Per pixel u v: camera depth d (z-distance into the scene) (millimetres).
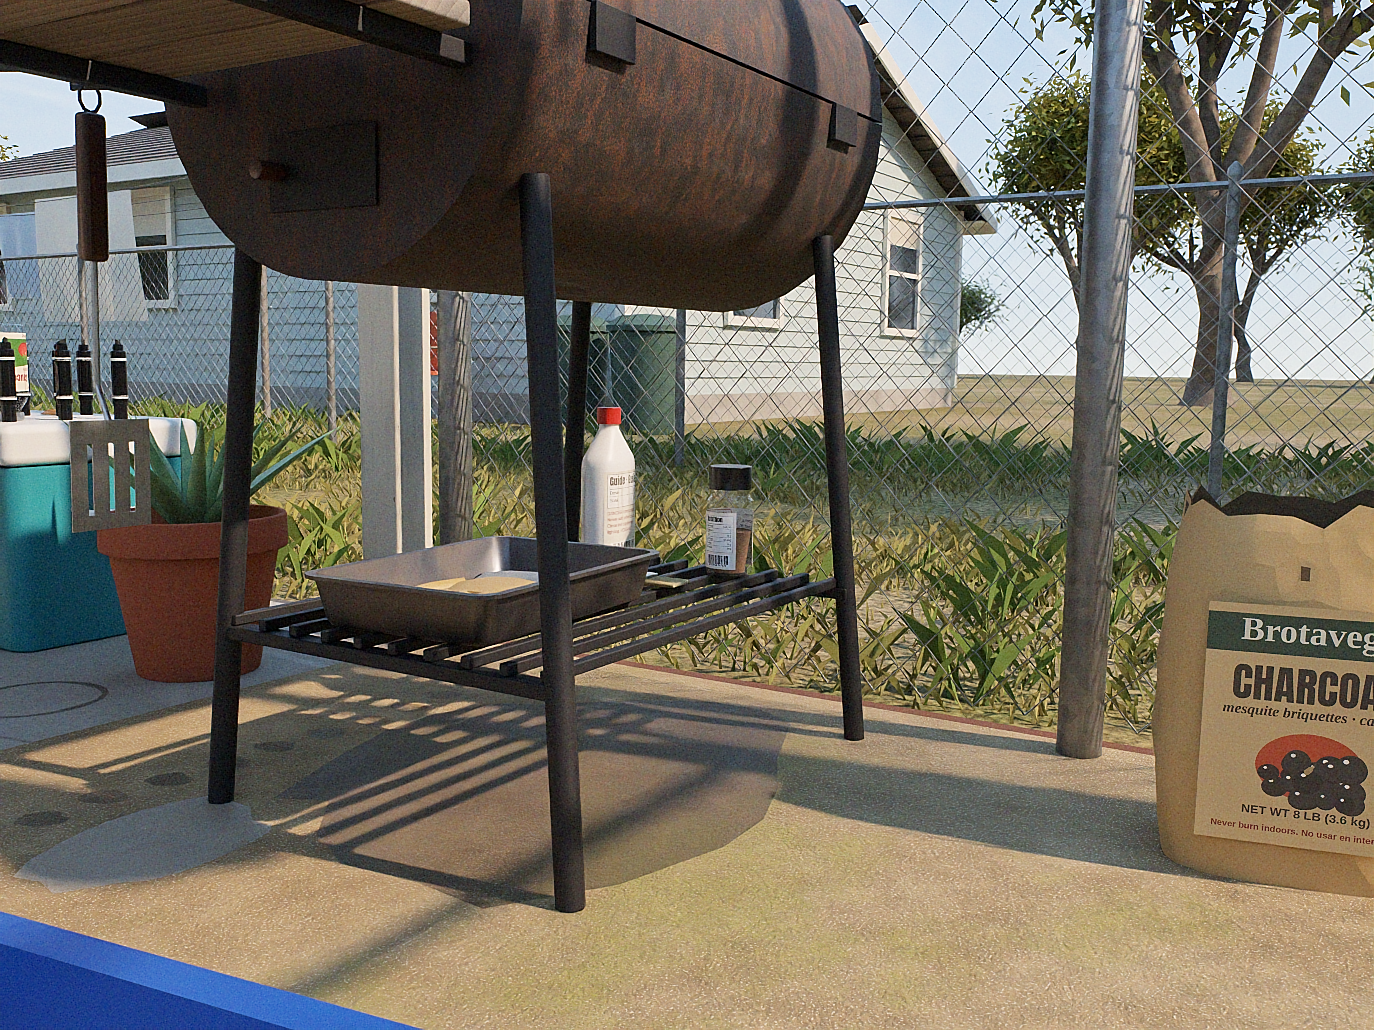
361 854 1237
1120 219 1486
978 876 1203
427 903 1127
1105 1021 939
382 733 1637
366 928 1076
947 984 992
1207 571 1193
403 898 1137
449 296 2058
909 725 1705
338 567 1319
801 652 2206
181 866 1202
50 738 1598
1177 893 1170
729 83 1269
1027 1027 929
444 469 2099
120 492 1231
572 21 1047
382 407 2127
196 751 1553
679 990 977
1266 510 1297
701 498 4479
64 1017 414
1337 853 1165
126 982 403
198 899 1130
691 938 1066
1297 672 1152
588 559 1503
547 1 1016
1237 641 1167
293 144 1139
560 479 1095
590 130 1112
